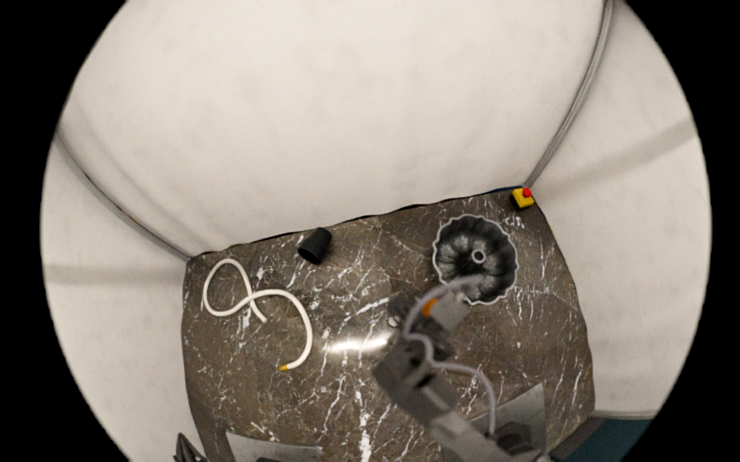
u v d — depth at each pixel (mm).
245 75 230
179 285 574
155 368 292
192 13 89
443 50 267
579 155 408
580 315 447
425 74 310
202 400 377
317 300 566
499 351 454
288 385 444
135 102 139
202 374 430
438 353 323
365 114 367
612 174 296
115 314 211
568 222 521
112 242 258
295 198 533
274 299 571
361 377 458
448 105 374
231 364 463
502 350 454
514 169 625
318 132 375
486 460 117
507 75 304
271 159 403
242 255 648
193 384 402
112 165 191
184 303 557
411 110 375
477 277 244
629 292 244
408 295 560
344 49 246
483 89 339
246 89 253
